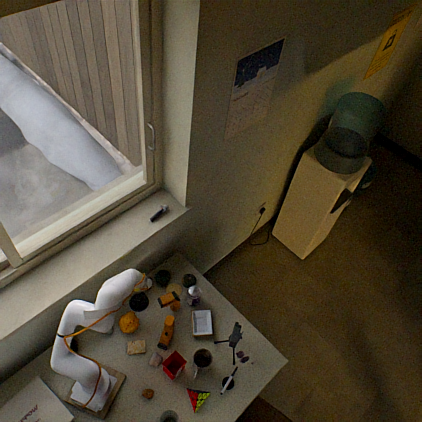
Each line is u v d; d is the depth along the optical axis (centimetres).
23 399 151.7
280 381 244.0
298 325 267.0
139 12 118.0
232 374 170.0
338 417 235.5
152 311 184.7
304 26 157.9
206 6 111.9
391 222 330.4
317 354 256.7
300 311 273.2
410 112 350.4
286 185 279.2
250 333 183.8
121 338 175.7
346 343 263.3
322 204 248.7
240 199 230.4
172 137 158.4
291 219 279.6
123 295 142.1
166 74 138.5
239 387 169.1
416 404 245.1
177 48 126.6
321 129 256.1
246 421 185.1
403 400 245.7
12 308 147.0
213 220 220.7
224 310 189.0
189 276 192.2
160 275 190.9
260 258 294.9
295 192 261.2
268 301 274.9
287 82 178.5
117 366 168.5
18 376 161.8
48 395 153.5
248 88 156.7
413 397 247.4
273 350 180.3
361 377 251.1
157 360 169.6
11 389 158.7
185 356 174.2
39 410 150.2
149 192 184.4
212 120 153.0
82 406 156.5
